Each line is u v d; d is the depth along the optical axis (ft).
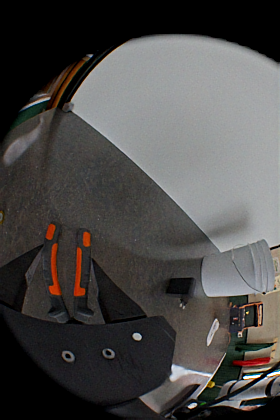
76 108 0.338
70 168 0.487
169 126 0.770
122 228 0.825
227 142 0.856
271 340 2.722
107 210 0.740
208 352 1.294
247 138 0.754
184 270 1.417
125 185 0.946
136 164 1.146
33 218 0.261
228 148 0.914
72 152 0.484
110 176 0.811
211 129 0.763
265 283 1.183
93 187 0.659
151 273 0.947
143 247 0.960
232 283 1.469
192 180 1.352
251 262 1.380
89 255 0.374
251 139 0.749
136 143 0.915
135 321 0.189
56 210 0.404
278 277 4.752
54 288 0.197
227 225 2.222
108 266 0.641
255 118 0.526
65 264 0.401
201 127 0.760
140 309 0.259
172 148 0.987
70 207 0.492
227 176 1.239
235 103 0.460
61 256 0.392
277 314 3.571
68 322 0.182
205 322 1.514
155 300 0.875
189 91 0.438
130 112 0.600
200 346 1.165
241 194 1.466
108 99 0.409
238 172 1.157
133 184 1.041
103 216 0.702
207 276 1.732
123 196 0.902
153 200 1.262
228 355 3.657
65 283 0.363
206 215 1.974
